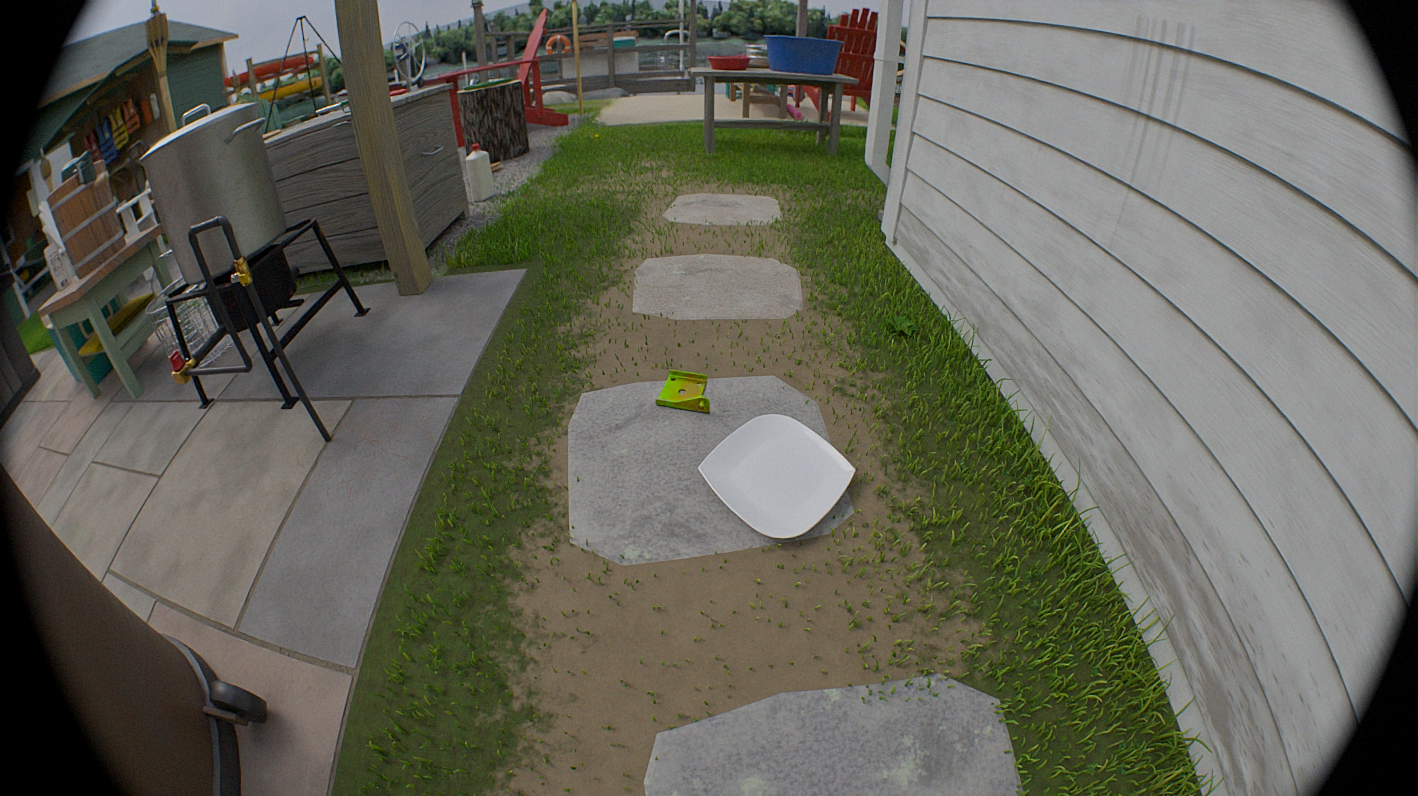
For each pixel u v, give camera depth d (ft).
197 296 2.309
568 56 21.312
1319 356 0.811
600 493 2.475
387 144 3.363
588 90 22.588
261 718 1.142
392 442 2.688
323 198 4.044
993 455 2.558
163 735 0.661
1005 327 3.038
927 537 2.210
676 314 3.864
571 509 2.390
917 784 1.327
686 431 2.848
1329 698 0.458
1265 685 0.794
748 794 1.353
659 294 4.119
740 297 4.088
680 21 20.461
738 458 2.644
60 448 1.996
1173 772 1.010
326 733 1.279
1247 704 0.855
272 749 1.121
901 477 2.540
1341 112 0.504
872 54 11.154
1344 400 0.691
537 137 10.300
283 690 1.362
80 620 0.509
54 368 3.197
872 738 1.501
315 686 1.432
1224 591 1.164
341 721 1.347
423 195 4.662
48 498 1.494
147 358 3.417
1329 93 0.523
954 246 3.634
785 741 1.517
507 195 6.598
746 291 4.171
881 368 3.284
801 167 7.568
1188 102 1.251
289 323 3.879
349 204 4.149
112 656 0.603
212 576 1.694
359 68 2.832
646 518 2.361
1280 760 0.554
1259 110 0.891
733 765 1.445
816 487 2.490
